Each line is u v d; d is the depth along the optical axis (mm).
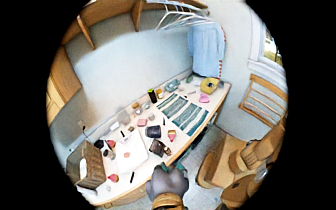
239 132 965
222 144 485
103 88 545
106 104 611
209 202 524
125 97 715
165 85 957
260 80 455
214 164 436
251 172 220
